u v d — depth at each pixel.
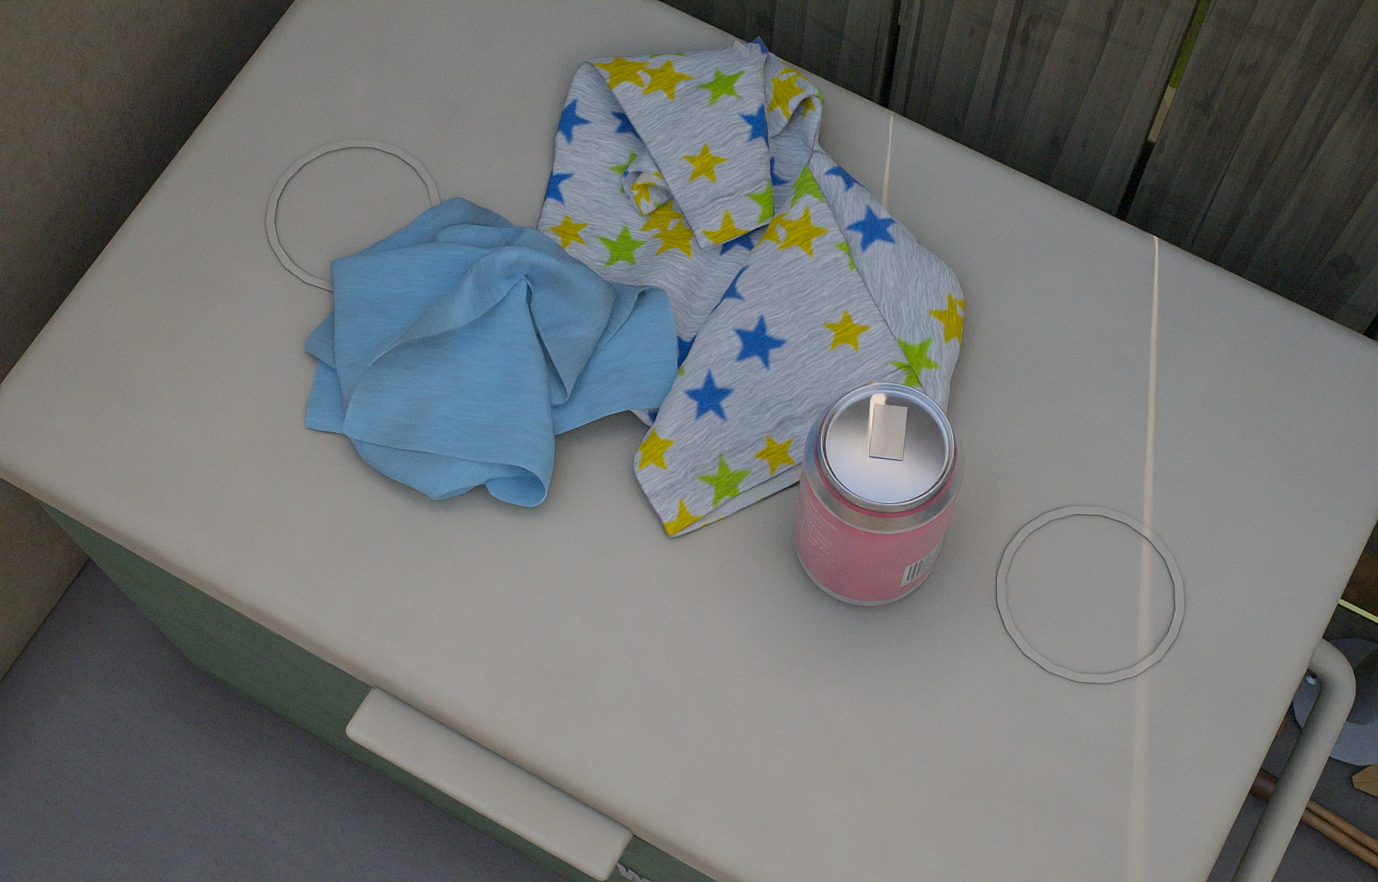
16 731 1.275
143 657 1.293
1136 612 0.924
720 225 0.973
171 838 1.250
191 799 1.259
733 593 0.927
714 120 0.986
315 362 0.971
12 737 1.274
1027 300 0.984
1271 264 1.072
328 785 1.262
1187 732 0.903
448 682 0.912
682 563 0.933
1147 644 0.918
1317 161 0.979
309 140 1.017
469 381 0.945
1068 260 0.992
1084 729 0.904
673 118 0.990
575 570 0.932
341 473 0.950
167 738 1.273
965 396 0.965
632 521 0.941
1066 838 0.885
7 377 0.972
